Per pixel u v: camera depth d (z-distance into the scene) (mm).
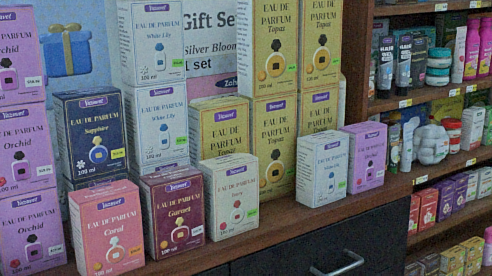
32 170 734
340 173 989
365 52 1162
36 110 717
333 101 1038
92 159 780
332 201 996
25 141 718
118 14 791
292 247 934
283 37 926
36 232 759
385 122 1534
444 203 1531
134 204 755
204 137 884
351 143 1002
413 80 1367
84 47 876
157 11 782
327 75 1010
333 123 1054
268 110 949
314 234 958
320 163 950
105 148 788
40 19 827
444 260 1628
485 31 1492
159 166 850
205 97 1032
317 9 954
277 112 962
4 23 668
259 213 954
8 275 753
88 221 719
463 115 1571
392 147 1379
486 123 1610
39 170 739
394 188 1061
